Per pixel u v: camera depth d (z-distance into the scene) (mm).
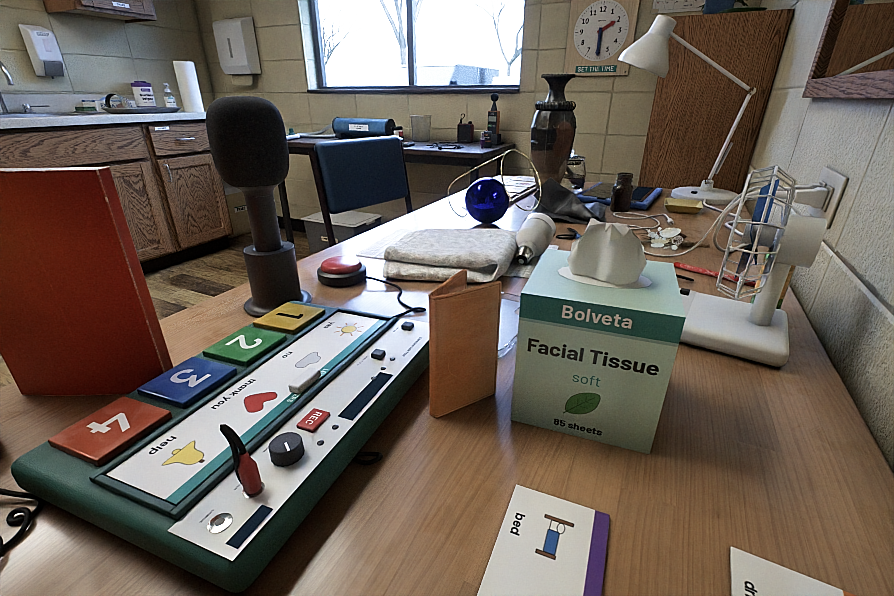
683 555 276
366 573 265
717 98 1286
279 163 505
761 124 1272
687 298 563
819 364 473
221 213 3016
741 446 362
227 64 3112
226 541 245
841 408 406
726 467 341
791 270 537
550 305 333
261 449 310
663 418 393
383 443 364
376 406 358
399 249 705
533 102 2424
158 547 254
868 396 427
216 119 466
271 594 254
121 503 271
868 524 296
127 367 412
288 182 3442
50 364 406
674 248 819
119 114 2421
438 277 671
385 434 374
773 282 475
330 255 791
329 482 305
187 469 292
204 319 565
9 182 337
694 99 1311
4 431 377
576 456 352
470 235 789
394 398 383
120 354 406
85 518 282
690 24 1248
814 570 267
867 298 468
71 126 2195
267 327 476
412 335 458
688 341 501
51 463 303
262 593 254
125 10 2529
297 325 472
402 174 1880
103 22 2714
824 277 592
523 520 296
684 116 1338
